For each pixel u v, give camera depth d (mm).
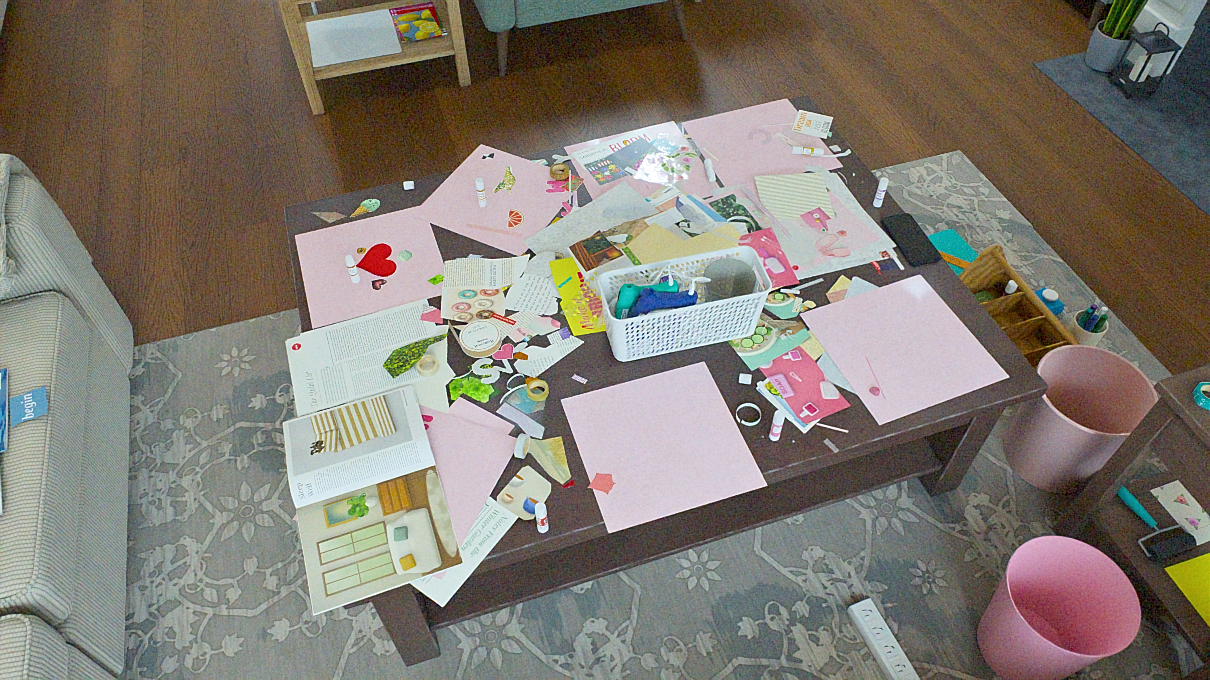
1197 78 3064
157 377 2306
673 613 1879
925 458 1972
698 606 1889
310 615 1884
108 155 2924
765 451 1622
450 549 1494
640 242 1966
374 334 1811
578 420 1670
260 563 1963
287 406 2242
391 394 1704
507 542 1508
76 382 1842
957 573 1932
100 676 1644
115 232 2681
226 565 1961
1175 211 2697
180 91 3158
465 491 1570
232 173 2858
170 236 2667
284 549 1984
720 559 1959
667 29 3396
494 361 1766
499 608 1766
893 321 1820
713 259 1930
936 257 1932
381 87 3163
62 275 1942
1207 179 2785
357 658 1823
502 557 1504
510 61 3263
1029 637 1605
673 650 1828
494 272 1925
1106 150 2892
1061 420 1873
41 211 1895
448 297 1877
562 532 1519
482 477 1588
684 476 1588
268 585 1929
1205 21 2983
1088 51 3176
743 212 2036
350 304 1869
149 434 2190
